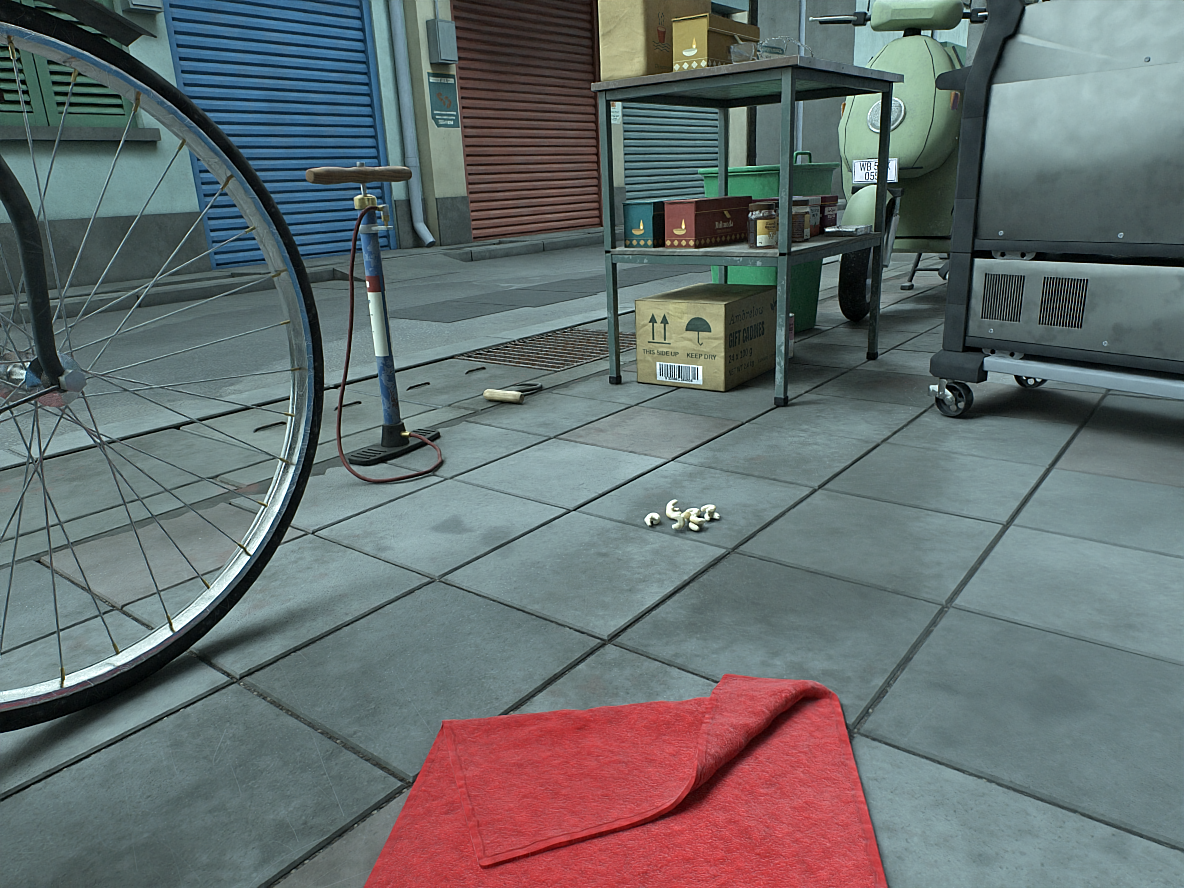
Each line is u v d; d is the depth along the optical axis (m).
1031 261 1.610
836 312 3.205
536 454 1.688
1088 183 1.501
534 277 4.892
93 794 0.776
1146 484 1.381
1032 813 0.698
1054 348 1.612
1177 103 1.370
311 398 1.104
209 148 0.955
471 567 1.200
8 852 0.711
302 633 1.041
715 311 2.048
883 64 2.925
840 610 1.035
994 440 1.635
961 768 0.757
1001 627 0.978
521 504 1.427
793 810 0.704
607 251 2.131
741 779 0.743
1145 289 1.466
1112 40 1.433
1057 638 0.950
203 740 0.846
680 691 0.888
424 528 1.347
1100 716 0.813
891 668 0.910
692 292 2.261
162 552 1.303
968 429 1.710
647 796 0.722
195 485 1.600
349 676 0.946
